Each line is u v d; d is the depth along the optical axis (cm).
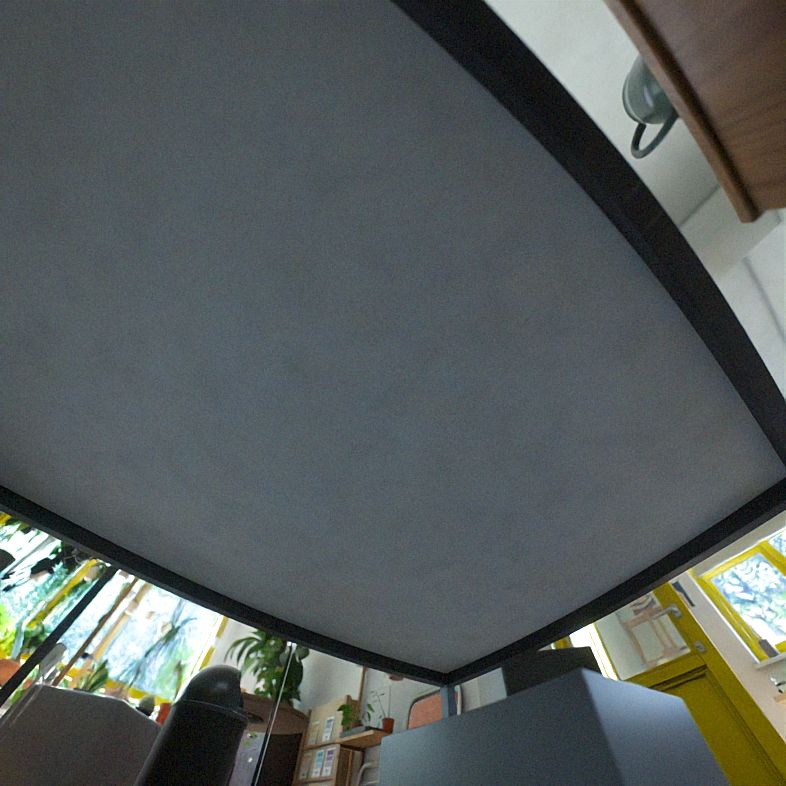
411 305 41.6
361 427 51.1
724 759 101.2
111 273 39.1
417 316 42.3
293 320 42.8
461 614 80.2
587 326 42.1
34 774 117.5
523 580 71.9
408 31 26.9
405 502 58.9
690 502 59.0
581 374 45.7
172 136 31.4
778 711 168.0
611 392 47.0
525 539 64.1
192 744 90.5
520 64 25.5
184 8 25.7
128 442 54.2
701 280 34.6
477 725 32.2
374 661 91.8
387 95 29.8
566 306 40.9
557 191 34.0
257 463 55.4
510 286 39.9
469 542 64.5
